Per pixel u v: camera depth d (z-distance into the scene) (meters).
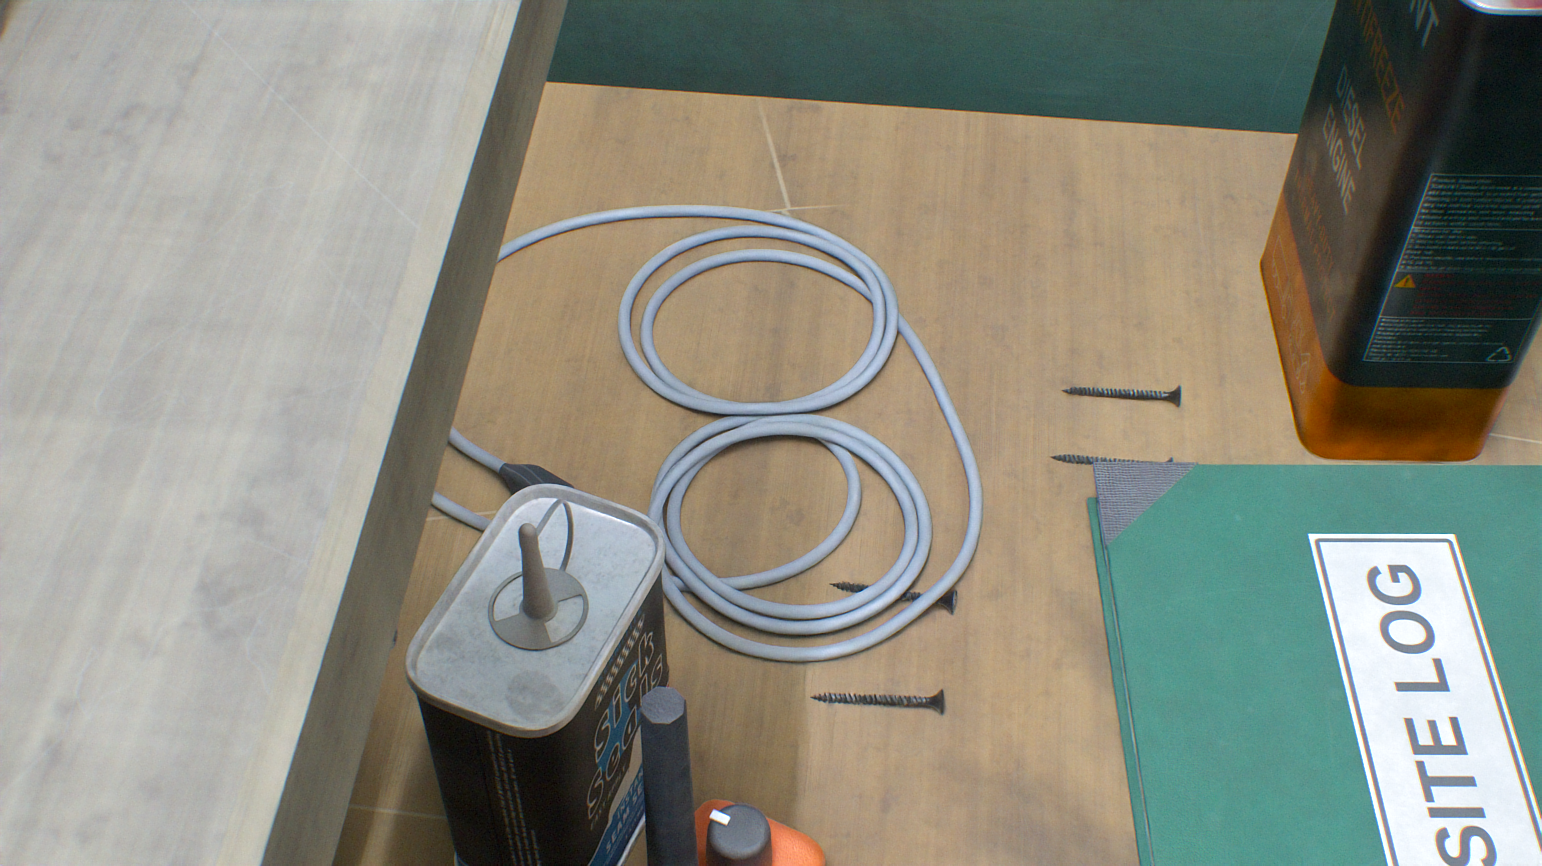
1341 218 0.615
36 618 0.185
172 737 0.176
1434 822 0.540
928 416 0.668
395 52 0.243
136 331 0.210
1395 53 0.564
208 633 0.184
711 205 0.739
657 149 0.761
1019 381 0.679
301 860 0.183
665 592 0.609
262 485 0.196
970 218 0.735
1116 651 0.600
